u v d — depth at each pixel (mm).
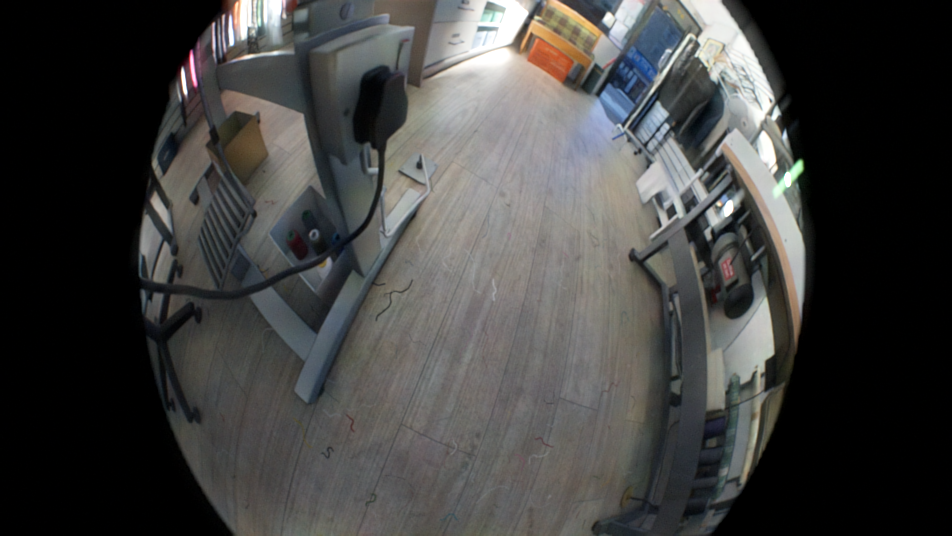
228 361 223
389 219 461
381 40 95
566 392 488
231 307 275
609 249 796
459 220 597
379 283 459
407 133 685
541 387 476
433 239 548
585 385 512
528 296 570
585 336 579
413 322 451
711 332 1044
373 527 220
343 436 301
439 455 349
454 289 512
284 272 141
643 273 847
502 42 1578
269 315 289
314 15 55
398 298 461
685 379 353
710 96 577
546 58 1752
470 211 623
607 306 660
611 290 700
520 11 1393
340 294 363
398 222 438
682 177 1364
